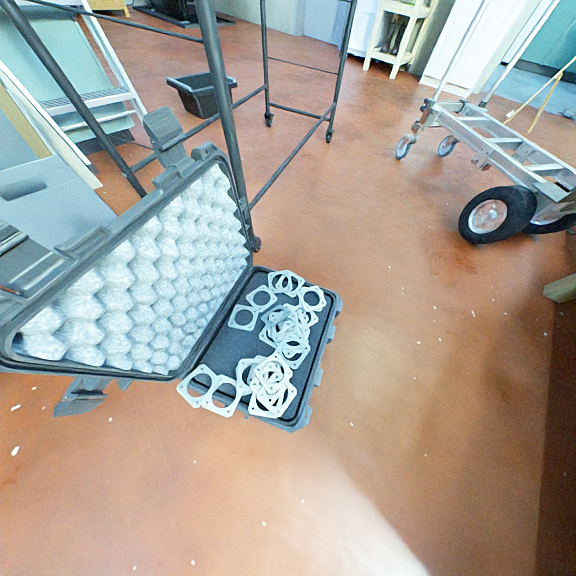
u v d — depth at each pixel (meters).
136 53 1.858
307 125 1.415
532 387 0.619
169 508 0.419
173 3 2.565
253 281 0.578
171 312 0.329
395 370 0.606
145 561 0.381
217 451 0.473
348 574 0.396
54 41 0.757
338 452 0.493
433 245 0.904
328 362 0.600
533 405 0.592
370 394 0.566
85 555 0.378
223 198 0.360
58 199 0.557
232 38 2.471
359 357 0.616
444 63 2.020
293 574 0.390
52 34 0.746
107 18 0.324
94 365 0.236
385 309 0.711
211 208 0.345
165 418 0.495
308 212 0.940
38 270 0.175
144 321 0.288
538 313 0.765
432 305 0.739
